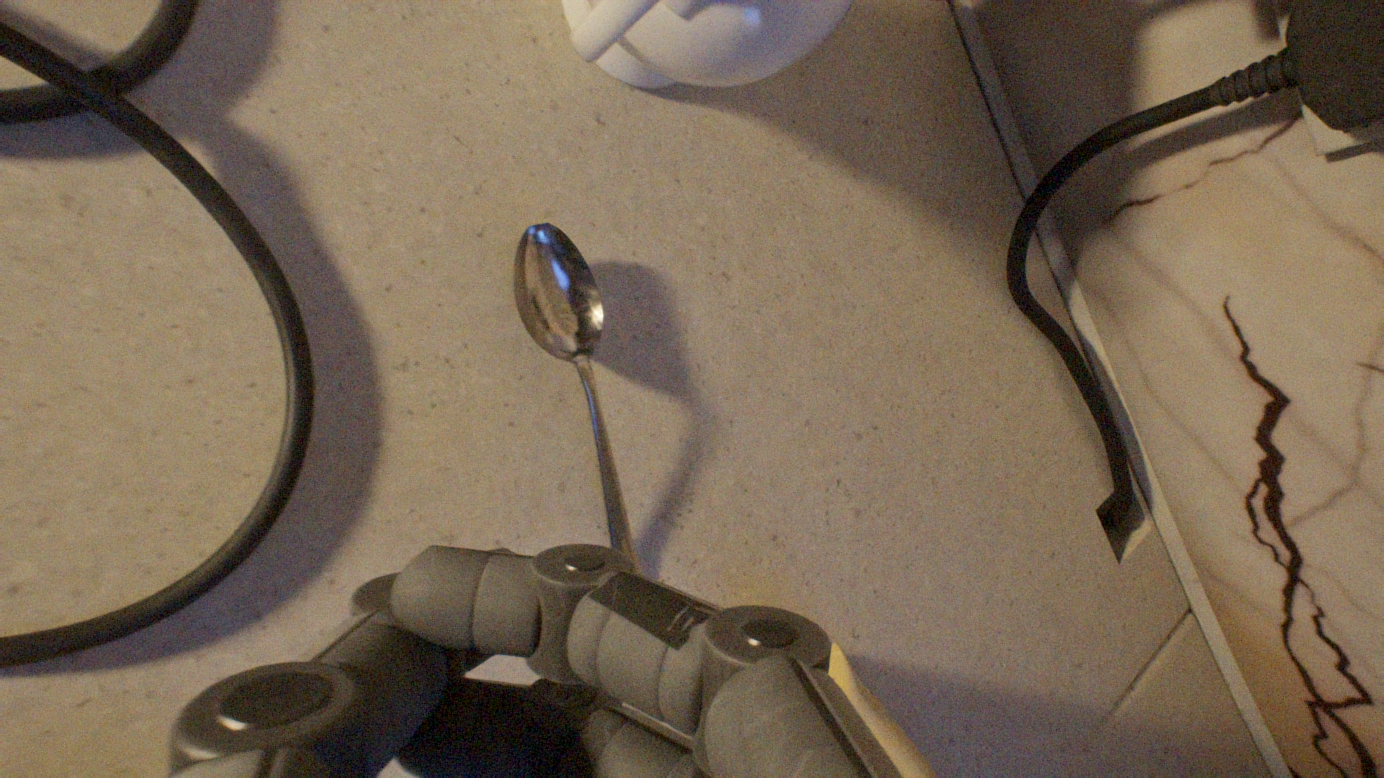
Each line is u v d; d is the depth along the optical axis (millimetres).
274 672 116
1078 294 421
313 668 118
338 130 251
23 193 215
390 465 252
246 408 234
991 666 379
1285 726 464
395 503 252
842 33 357
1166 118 328
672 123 311
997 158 404
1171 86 347
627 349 295
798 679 104
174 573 224
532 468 274
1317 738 455
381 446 251
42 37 219
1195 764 450
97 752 215
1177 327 394
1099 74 365
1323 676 433
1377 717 427
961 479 378
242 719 105
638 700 120
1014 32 382
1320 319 351
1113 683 422
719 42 239
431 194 263
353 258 250
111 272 221
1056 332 406
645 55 256
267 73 243
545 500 276
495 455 268
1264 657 451
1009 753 381
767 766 93
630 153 301
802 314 337
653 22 239
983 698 375
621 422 292
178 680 223
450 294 264
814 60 349
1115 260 399
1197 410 407
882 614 349
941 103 386
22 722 209
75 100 216
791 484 329
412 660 129
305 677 115
